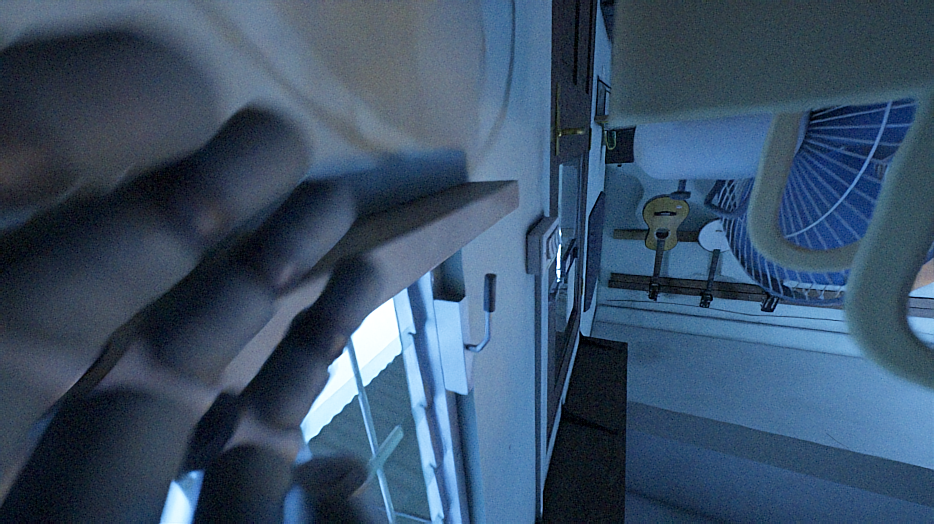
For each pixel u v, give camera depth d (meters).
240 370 0.110
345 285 0.074
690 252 2.816
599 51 1.625
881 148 0.382
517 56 0.526
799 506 1.421
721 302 2.852
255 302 0.059
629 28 0.118
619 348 1.891
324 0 0.199
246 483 0.055
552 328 1.070
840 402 2.199
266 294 0.061
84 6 0.113
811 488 1.373
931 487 1.278
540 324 0.811
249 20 0.162
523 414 0.784
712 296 2.752
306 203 0.065
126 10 0.123
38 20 0.105
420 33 0.288
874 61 0.097
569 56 0.967
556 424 1.352
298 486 0.067
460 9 0.348
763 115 0.365
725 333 2.926
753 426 2.088
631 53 0.120
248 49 0.162
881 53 0.096
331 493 0.066
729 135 0.378
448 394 0.476
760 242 0.222
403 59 0.270
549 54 0.714
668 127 0.398
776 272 0.435
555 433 1.348
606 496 1.140
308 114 0.195
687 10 0.110
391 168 0.268
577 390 1.618
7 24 0.100
